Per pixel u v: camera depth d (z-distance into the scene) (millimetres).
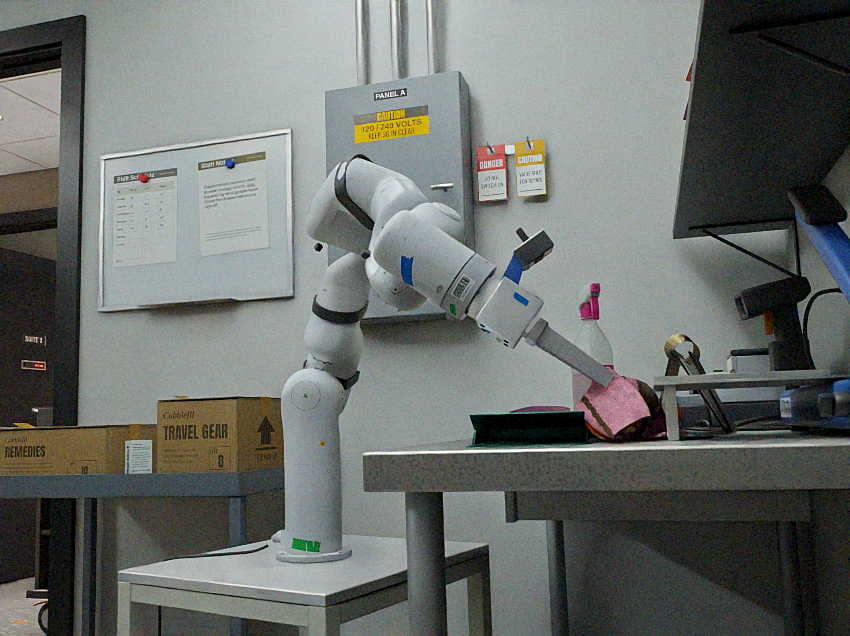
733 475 694
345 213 1276
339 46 2211
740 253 1857
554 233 1985
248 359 2184
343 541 1476
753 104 1059
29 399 5221
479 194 2026
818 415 857
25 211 4582
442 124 1984
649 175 1935
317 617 1021
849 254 859
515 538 1930
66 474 1829
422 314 1947
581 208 1972
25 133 4035
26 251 5499
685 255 1891
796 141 1210
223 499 2159
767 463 687
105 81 2422
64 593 2246
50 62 2558
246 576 1159
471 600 1371
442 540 806
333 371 1430
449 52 2117
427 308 1943
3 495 1736
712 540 1806
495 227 2029
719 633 1781
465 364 2012
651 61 1964
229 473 1590
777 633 1749
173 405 1830
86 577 2194
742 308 1318
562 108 2014
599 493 1362
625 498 1349
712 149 1235
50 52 2516
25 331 5228
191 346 2239
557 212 1988
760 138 1192
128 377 2285
